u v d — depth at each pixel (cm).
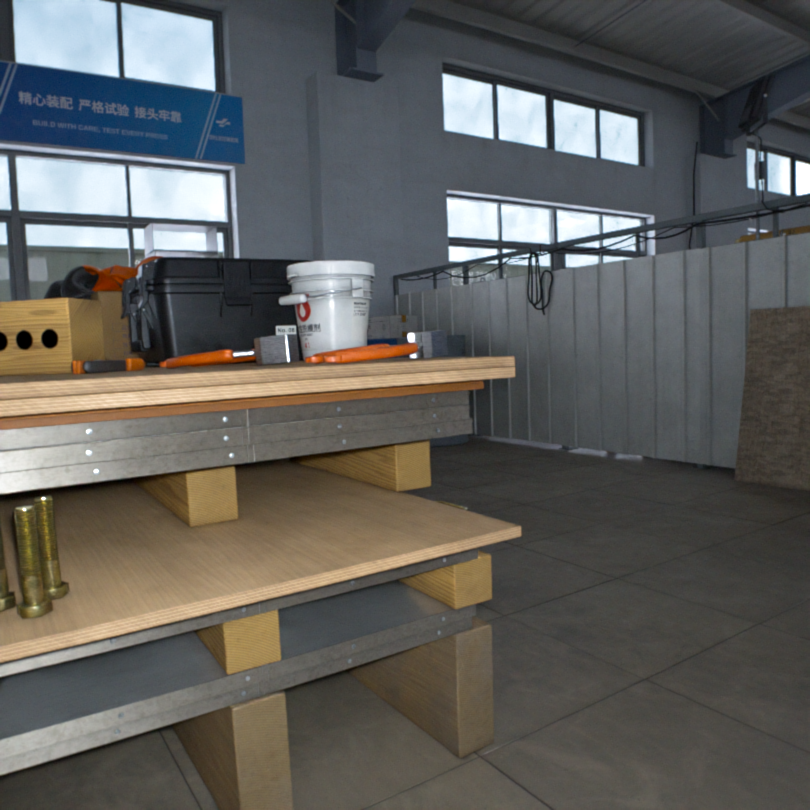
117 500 145.0
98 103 543.5
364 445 113.5
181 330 151.5
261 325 160.3
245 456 102.2
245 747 105.2
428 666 136.3
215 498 122.1
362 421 112.9
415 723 142.3
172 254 529.5
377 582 116.1
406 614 125.3
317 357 118.7
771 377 357.4
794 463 343.4
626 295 443.5
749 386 367.5
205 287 152.1
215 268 153.9
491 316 558.9
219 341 156.0
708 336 394.7
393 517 122.1
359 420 112.6
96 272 217.4
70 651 89.9
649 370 433.3
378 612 126.8
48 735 89.6
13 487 85.2
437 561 122.9
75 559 102.8
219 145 600.2
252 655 105.3
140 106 561.6
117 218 571.7
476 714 131.5
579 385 484.6
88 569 97.7
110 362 121.1
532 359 522.7
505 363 120.9
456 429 124.0
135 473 93.5
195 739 126.5
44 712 93.4
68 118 532.1
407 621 122.1
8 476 84.8
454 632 128.4
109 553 105.5
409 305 657.4
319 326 145.2
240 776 105.0
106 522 125.7
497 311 552.1
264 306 160.0
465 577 127.1
